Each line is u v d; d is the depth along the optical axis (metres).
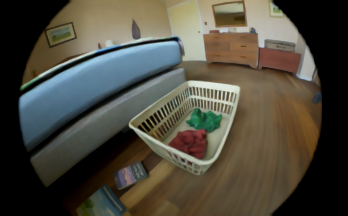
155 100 0.613
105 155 0.590
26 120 0.149
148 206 0.310
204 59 2.880
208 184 0.364
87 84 0.315
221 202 0.276
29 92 0.157
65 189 0.332
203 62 2.660
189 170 0.412
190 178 0.410
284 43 1.008
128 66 0.427
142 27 2.144
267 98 0.789
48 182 0.195
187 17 2.278
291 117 0.508
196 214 0.257
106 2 1.222
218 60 2.244
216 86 0.647
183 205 0.301
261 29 1.373
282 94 0.781
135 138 0.702
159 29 2.542
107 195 0.346
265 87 0.976
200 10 1.930
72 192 0.327
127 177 0.429
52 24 0.728
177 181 0.407
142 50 0.452
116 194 0.359
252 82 1.144
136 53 0.434
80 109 0.317
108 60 0.351
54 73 0.249
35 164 0.165
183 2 1.972
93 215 0.238
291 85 0.898
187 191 0.356
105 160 0.553
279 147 0.381
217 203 0.278
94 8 1.132
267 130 0.508
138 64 0.462
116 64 0.381
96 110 0.389
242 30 1.685
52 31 0.786
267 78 1.199
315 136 0.293
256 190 0.264
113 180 0.430
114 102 0.433
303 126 0.398
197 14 2.060
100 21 1.371
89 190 0.361
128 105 0.485
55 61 1.053
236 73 1.526
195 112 0.733
